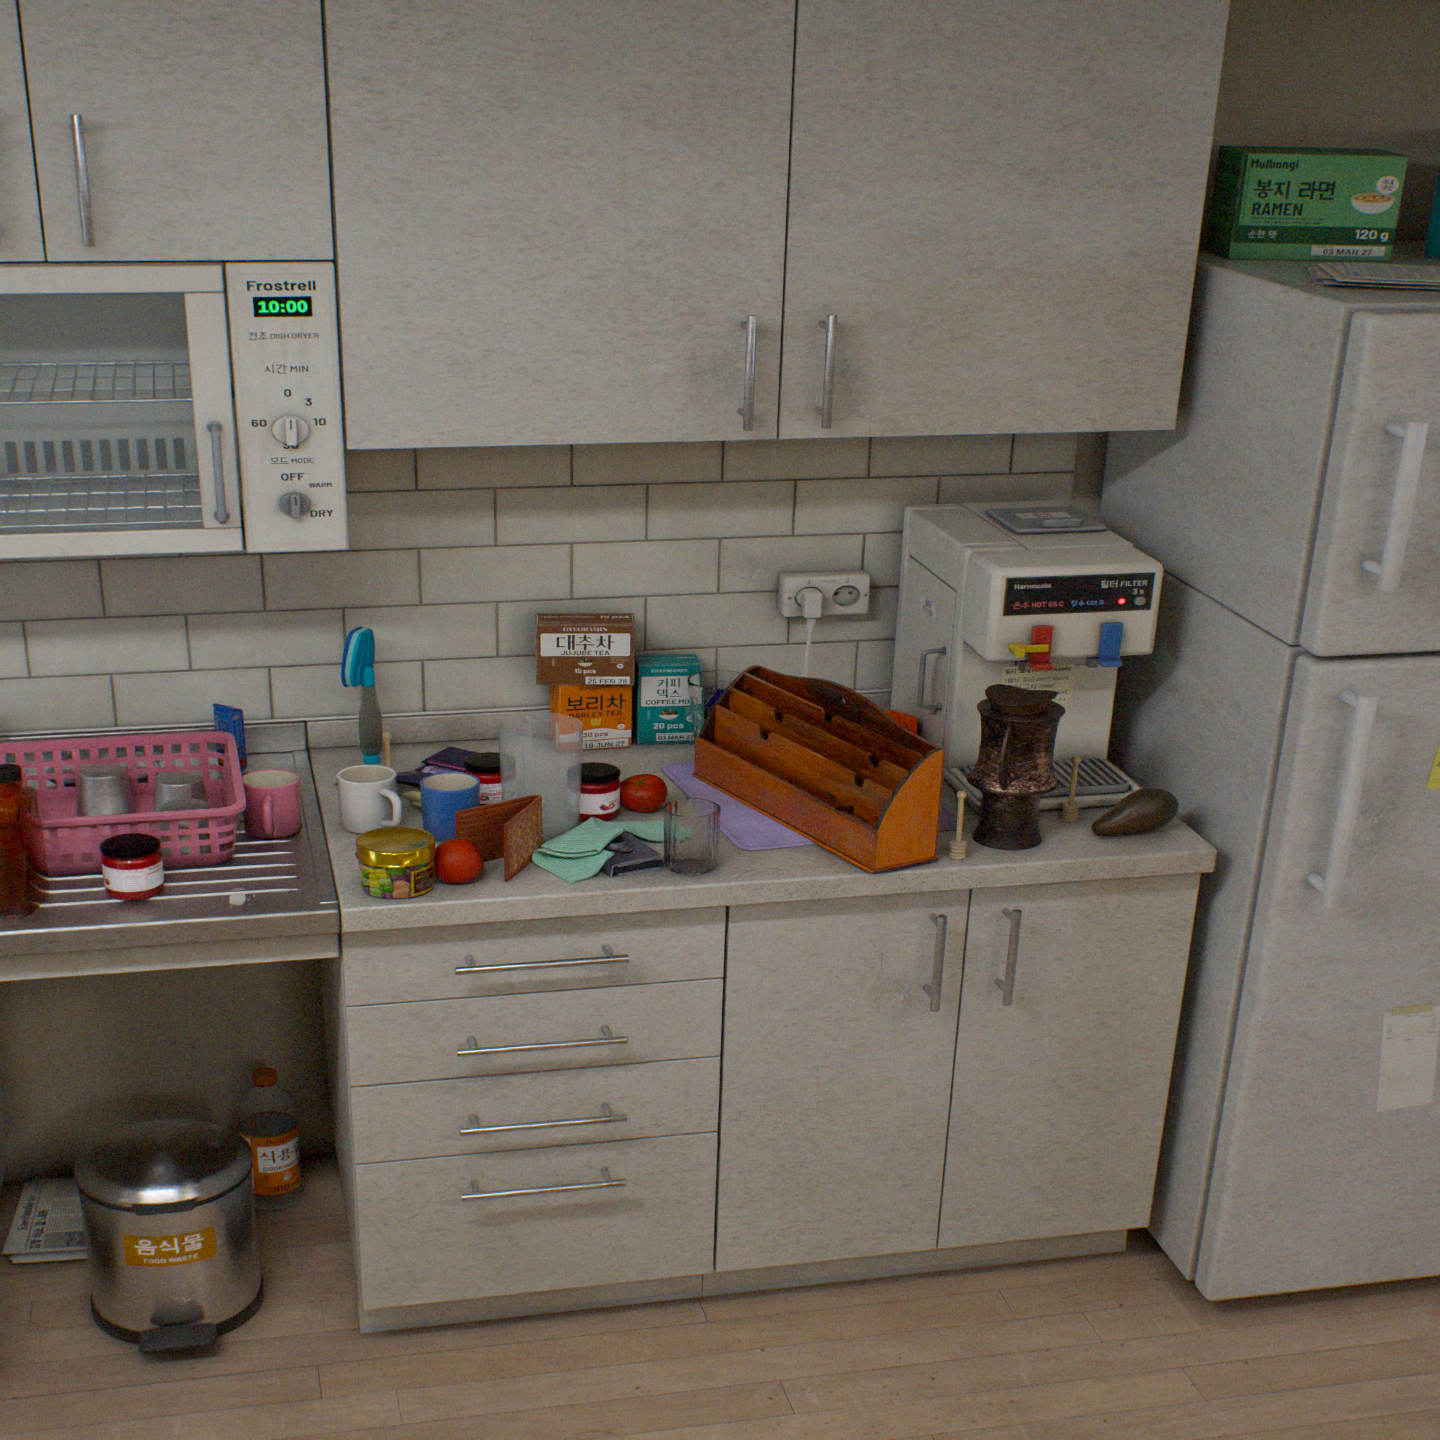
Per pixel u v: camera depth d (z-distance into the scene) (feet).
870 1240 9.882
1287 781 8.762
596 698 10.072
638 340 8.565
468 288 8.331
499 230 8.256
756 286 8.568
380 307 8.292
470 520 9.822
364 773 9.240
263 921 8.369
